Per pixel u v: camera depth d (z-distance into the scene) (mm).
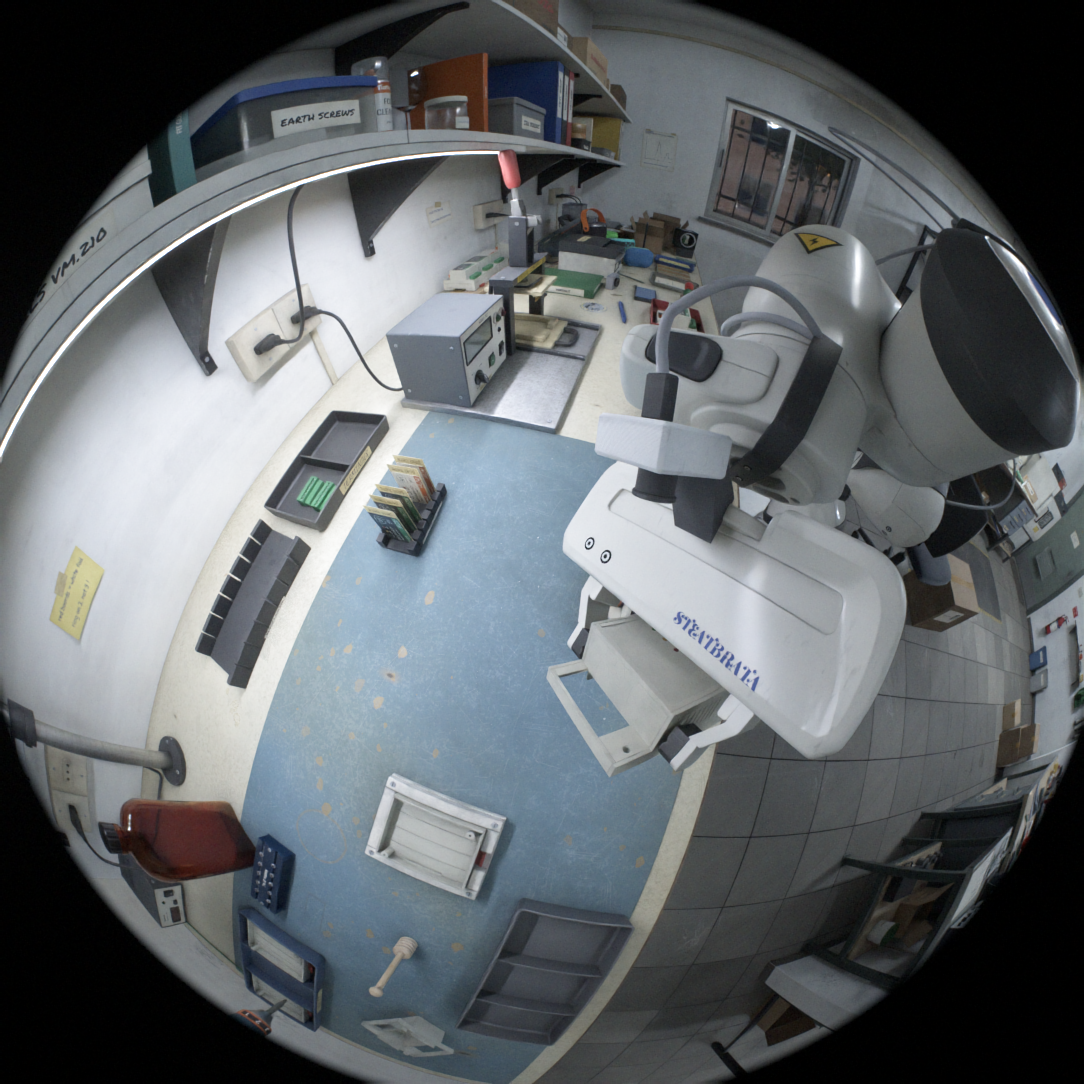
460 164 509
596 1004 127
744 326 130
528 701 313
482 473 440
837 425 103
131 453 200
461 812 245
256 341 326
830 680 84
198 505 340
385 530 367
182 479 299
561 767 283
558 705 312
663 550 163
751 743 1031
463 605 358
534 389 507
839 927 435
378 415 463
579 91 437
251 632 300
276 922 140
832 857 706
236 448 387
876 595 76
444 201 561
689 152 958
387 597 358
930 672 1065
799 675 94
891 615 70
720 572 135
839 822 793
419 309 421
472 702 311
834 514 353
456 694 314
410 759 280
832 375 96
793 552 108
